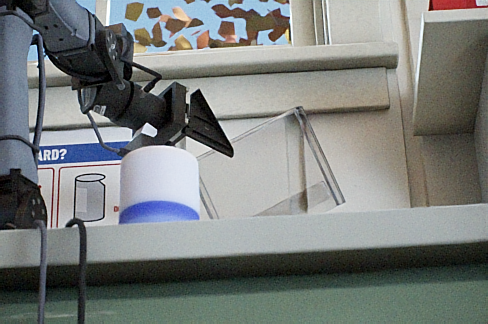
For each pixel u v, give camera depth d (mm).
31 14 1424
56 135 1980
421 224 1056
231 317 1055
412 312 1046
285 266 1076
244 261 1065
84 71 1645
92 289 1096
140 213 1157
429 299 1051
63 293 1096
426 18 1687
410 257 1069
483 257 1074
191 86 1997
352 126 1962
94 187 1931
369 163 1929
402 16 2071
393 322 1043
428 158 1927
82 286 1022
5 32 1371
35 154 1380
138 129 1732
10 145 1331
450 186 1901
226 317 1055
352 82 1981
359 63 1985
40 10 1522
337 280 1085
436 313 1044
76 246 1068
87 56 1629
